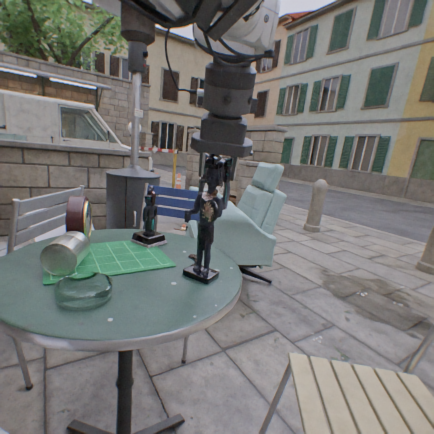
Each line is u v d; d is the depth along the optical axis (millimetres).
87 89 8742
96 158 2923
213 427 1001
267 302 1931
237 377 1242
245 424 1024
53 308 467
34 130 5198
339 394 676
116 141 6103
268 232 2004
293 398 1157
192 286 595
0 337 1343
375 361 1430
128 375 767
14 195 2628
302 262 2779
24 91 7939
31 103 5064
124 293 539
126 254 725
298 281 2322
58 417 984
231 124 470
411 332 1726
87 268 621
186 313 493
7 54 7507
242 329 1598
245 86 427
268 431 1005
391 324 1795
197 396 1124
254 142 4736
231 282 632
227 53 405
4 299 478
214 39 245
